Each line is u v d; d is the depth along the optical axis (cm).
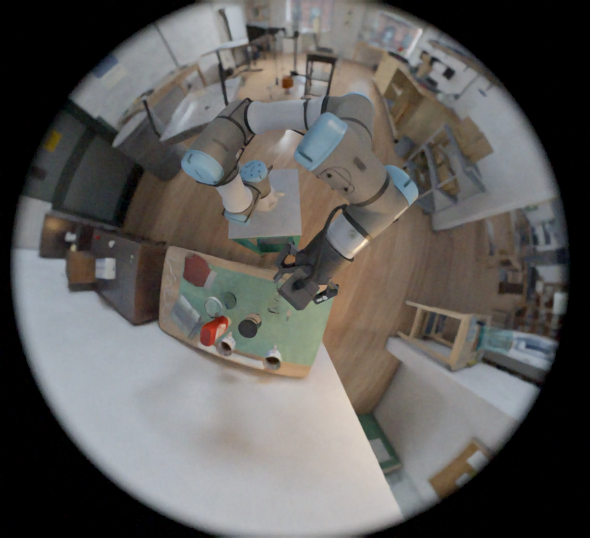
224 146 15.0
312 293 17.5
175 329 52.6
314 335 52.6
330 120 7.3
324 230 13.5
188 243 129.8
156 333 49.1
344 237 17.3
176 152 112.2
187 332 50.3
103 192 90.7
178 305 50.7
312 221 130.3
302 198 131.3
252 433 22.7
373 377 123.6
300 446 20.4
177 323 50.8
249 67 133.0
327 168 10.6
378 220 14.4
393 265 128.7
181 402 24.0
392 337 123.1
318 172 11.6
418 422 55.6
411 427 58.0
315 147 8.9
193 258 51.9
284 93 140.3
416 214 131.1
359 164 9.6
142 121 49.9
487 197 47.3
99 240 44.5
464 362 45.7
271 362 49.6
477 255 129.3
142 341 38.7
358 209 15.2
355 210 15.6
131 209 132.4
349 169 10.1
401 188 11.3
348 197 13.7
